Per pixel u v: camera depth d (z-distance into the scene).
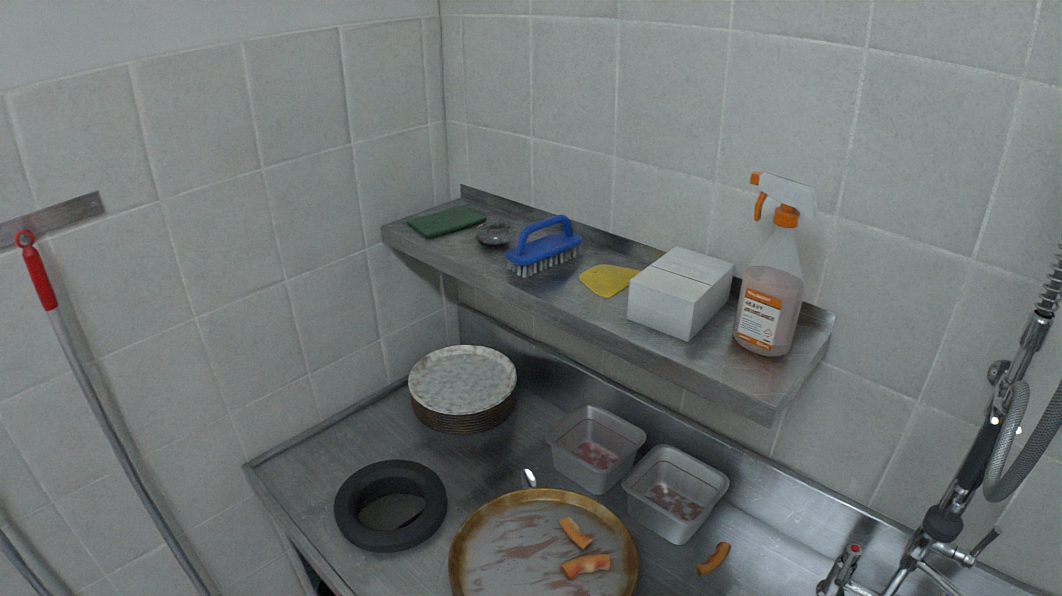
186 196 0.970
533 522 0.976
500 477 1.220
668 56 0.897
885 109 0.689
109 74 0.799
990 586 0.749
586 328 0.920
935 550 0.726
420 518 1.086
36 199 0.775
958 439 0.756
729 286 0.937
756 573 0.971
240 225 1.069
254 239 1.102
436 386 1.383
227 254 1.068
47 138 0.759
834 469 0.941
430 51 1.253
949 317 0.717
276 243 1.142
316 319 1.275
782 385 0.752
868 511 0.900
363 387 1.445
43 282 0.763
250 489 1.277
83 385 0.858
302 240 1.185
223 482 1.214
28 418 0.852
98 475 0.982
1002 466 0.499
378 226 1.319
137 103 0.850
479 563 0.901
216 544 1.244
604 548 0.921
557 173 1.171
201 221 1.007
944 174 0.662
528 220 1.274
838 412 0.902
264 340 1.191
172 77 0.878
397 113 1.250
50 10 0.698
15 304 0.792
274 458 1.261
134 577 1.096
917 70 0.639
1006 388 0.593
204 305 1.064
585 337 0.929
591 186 1.120
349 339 1.364
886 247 0.756
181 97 0.902
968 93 0.603
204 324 1.076
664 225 1.032
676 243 1.028
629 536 0.921
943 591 0.750
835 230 0.806
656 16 0.882
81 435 0.938
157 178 0.919
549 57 1.070
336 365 1.359
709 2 0.810
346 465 1.249
